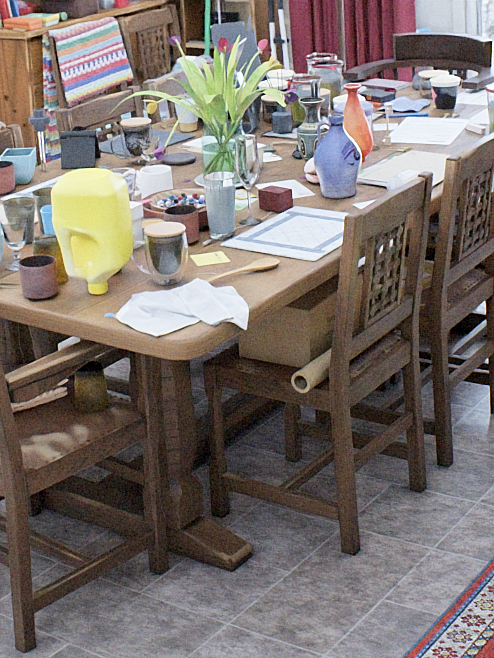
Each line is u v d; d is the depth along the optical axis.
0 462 2.791
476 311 4.243
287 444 3.603
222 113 3.563
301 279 2.910
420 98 4.529
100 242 2.803
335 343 3.005
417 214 3.218
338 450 3.055
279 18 6.058
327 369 3.062
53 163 4.018
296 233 3.196
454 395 3.923
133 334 2.668
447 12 7.329
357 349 3.063
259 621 2.845
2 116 5.801
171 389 3.077
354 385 3.076
